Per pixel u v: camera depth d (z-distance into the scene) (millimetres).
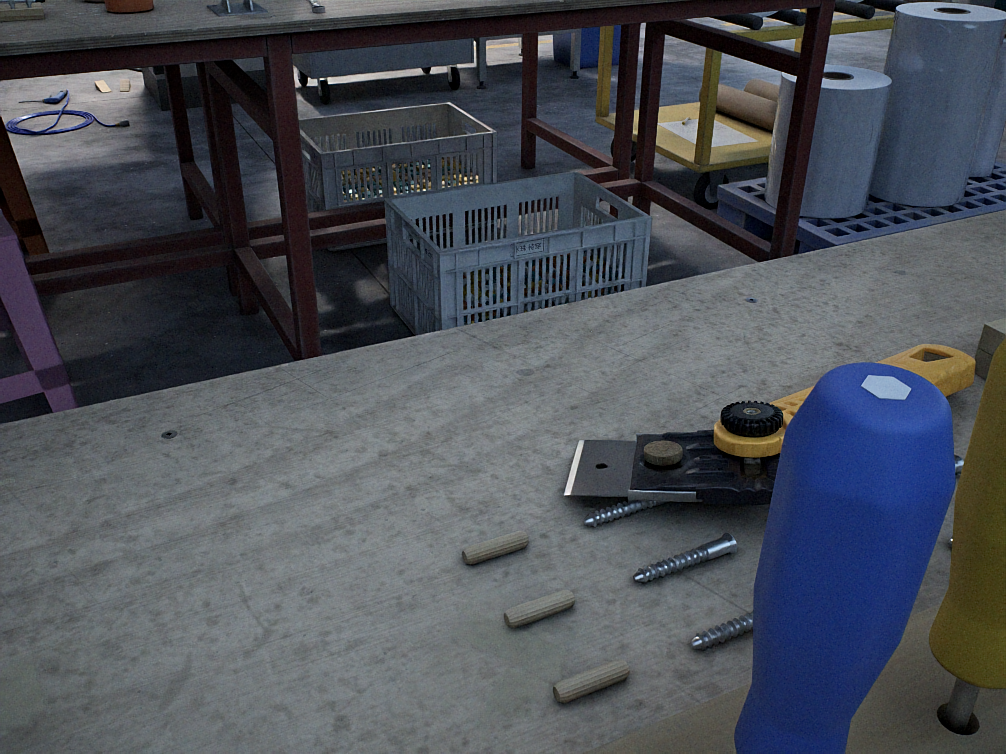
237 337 2300
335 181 2654
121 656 377
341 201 2689
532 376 566
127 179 3278
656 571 413
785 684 202
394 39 1639
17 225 2408
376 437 510
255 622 393
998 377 214
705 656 379
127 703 357
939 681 278
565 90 4372
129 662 374
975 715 268
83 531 442
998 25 2474
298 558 427
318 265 2668
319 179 2666
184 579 415
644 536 441
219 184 2344
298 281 1763
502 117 3978
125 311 2415
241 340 2287
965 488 230
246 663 374
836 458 172
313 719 351
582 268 2197
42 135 3714
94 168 3376
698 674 371
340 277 2600
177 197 3129
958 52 2487
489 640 385
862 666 193
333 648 381
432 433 514
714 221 2484
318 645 382
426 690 363
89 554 428
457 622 394
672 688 365
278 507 458
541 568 422
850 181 2565
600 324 624
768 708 210
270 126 1656
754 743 217
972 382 536
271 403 538
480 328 618
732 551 427
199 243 2389
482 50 4299
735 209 2805
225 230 2403
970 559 230
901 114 2620
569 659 377
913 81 2566
